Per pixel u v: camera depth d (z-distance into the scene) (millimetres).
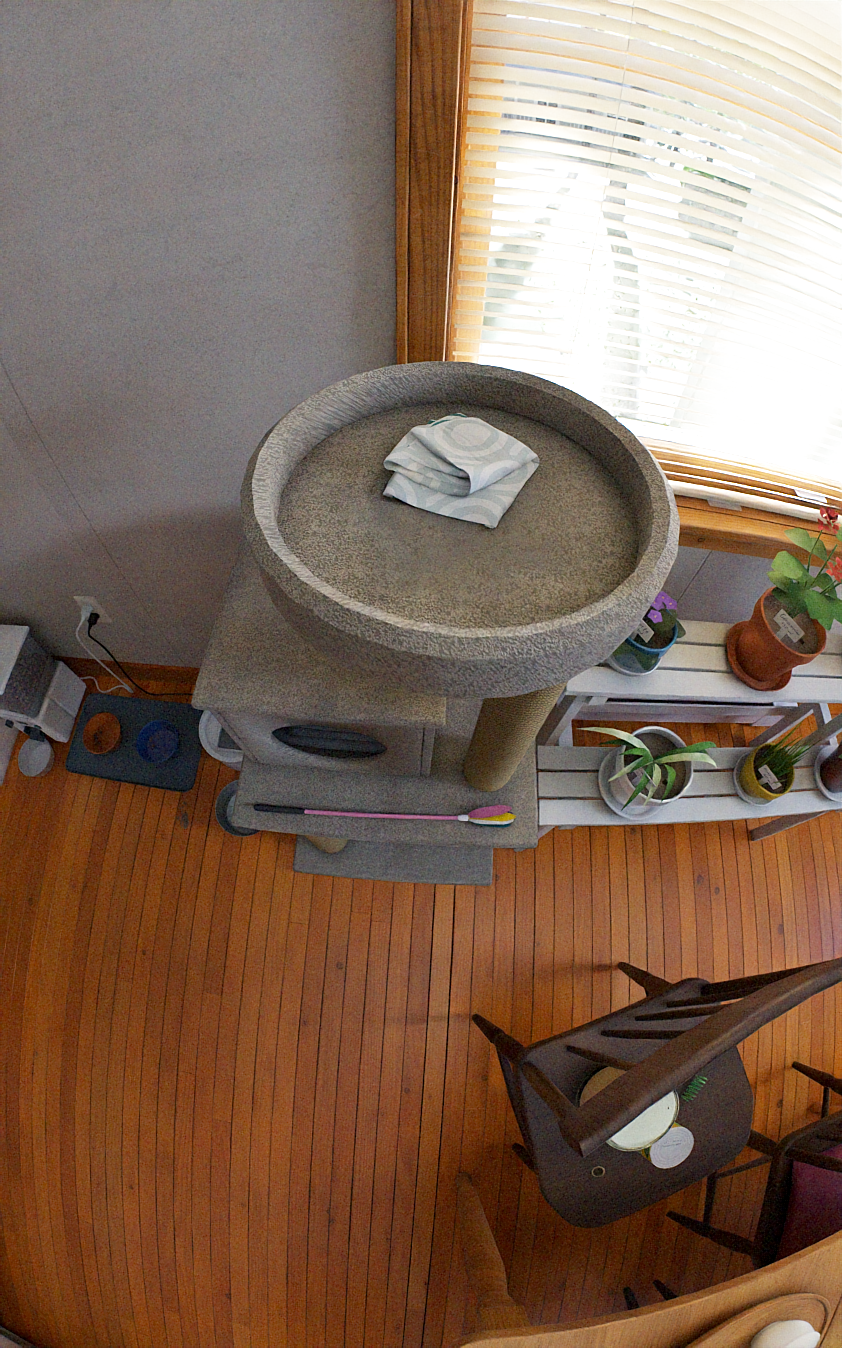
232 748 1269
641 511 397
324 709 603
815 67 184
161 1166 741
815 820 1253
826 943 1048
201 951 1080
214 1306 480
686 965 1066
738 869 1194
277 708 602
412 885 1197
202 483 802
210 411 676
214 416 684
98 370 595
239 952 1087
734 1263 510
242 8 207
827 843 1211
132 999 990
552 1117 579
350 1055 966
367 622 300
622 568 386
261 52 258
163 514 866
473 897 1183
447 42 251
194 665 1386
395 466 421
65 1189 628
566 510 418
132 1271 505
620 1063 421
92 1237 548
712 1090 575
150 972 1036
